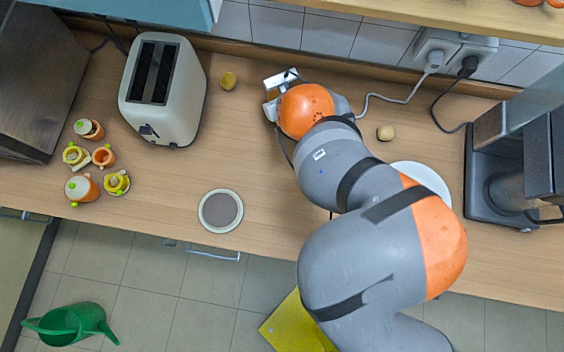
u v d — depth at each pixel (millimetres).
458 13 514
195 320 1637
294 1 531
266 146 938
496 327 1646
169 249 1729
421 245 347
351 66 957
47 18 811
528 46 777
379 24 796
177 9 391
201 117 959
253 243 864
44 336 1440
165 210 884
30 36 771
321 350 1596
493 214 852
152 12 405
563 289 842
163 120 765
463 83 937
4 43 710
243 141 941
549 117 643
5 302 1486
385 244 350
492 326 1647
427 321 1650
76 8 425
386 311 358
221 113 964
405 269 341
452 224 366
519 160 893
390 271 343
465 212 874
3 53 712
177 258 1717
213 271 1702
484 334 1637
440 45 763
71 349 1595
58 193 893
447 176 920
